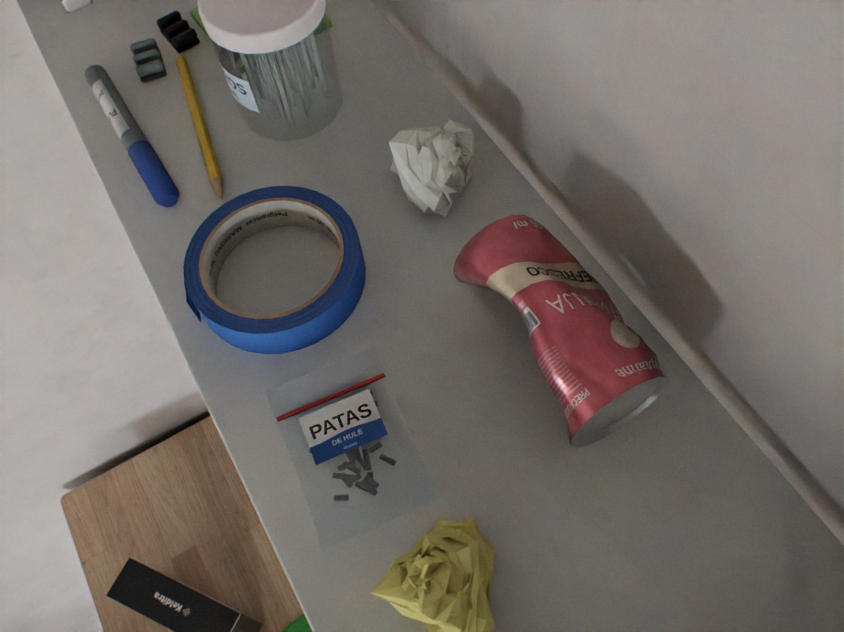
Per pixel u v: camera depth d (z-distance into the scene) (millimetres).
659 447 360
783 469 372
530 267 345
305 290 417
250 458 371
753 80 264
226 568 1141
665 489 350
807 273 287
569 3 341
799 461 356
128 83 509
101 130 489
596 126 372
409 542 345
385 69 500
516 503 351
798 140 259
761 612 321
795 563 330
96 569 1152
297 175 459
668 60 299
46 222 808
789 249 290
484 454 364
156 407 1199
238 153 471
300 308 384
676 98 306
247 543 1157
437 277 416
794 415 341
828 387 309
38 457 1135
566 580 333
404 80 494
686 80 295
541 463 360
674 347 411
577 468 358
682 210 341
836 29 224
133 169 470
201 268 400
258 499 360
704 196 321
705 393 372
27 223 796
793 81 248
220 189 451
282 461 369
